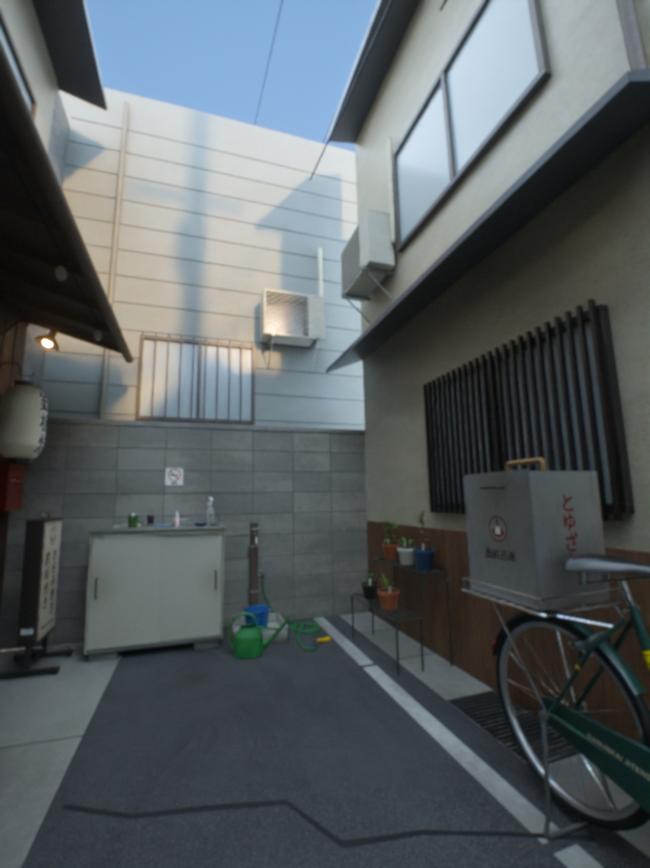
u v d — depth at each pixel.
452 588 2.651
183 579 3.004
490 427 2.289
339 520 3.931
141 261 4.181
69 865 1.171
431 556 2.727
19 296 2.911
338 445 4.042
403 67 3.526
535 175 1.602
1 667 2.635
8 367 3.006
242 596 3.544
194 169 4.517
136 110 4.402
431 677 2.435
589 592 1.336
